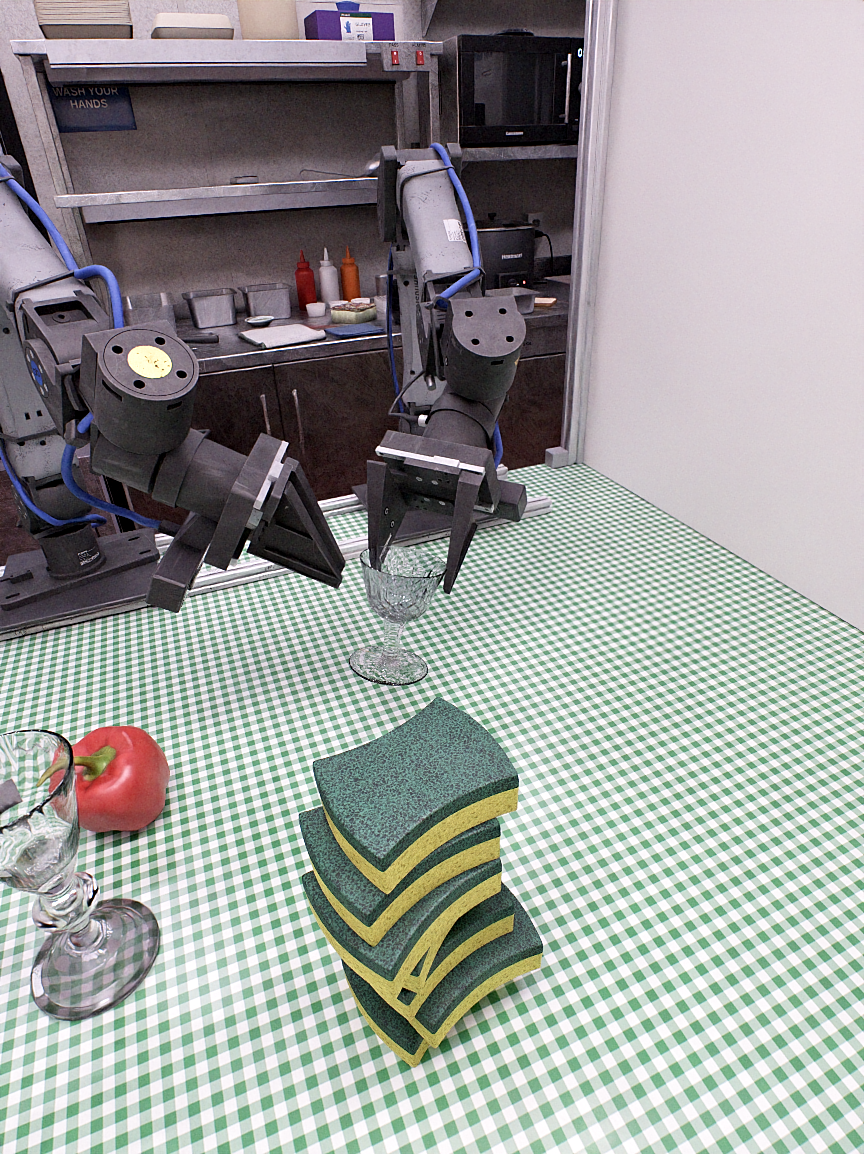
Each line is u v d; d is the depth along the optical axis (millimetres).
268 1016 408
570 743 593
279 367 1941
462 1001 370
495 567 857
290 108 2239
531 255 2439
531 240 2409
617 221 920
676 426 907
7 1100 373
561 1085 371
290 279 2495
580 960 430
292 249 2449
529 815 529
